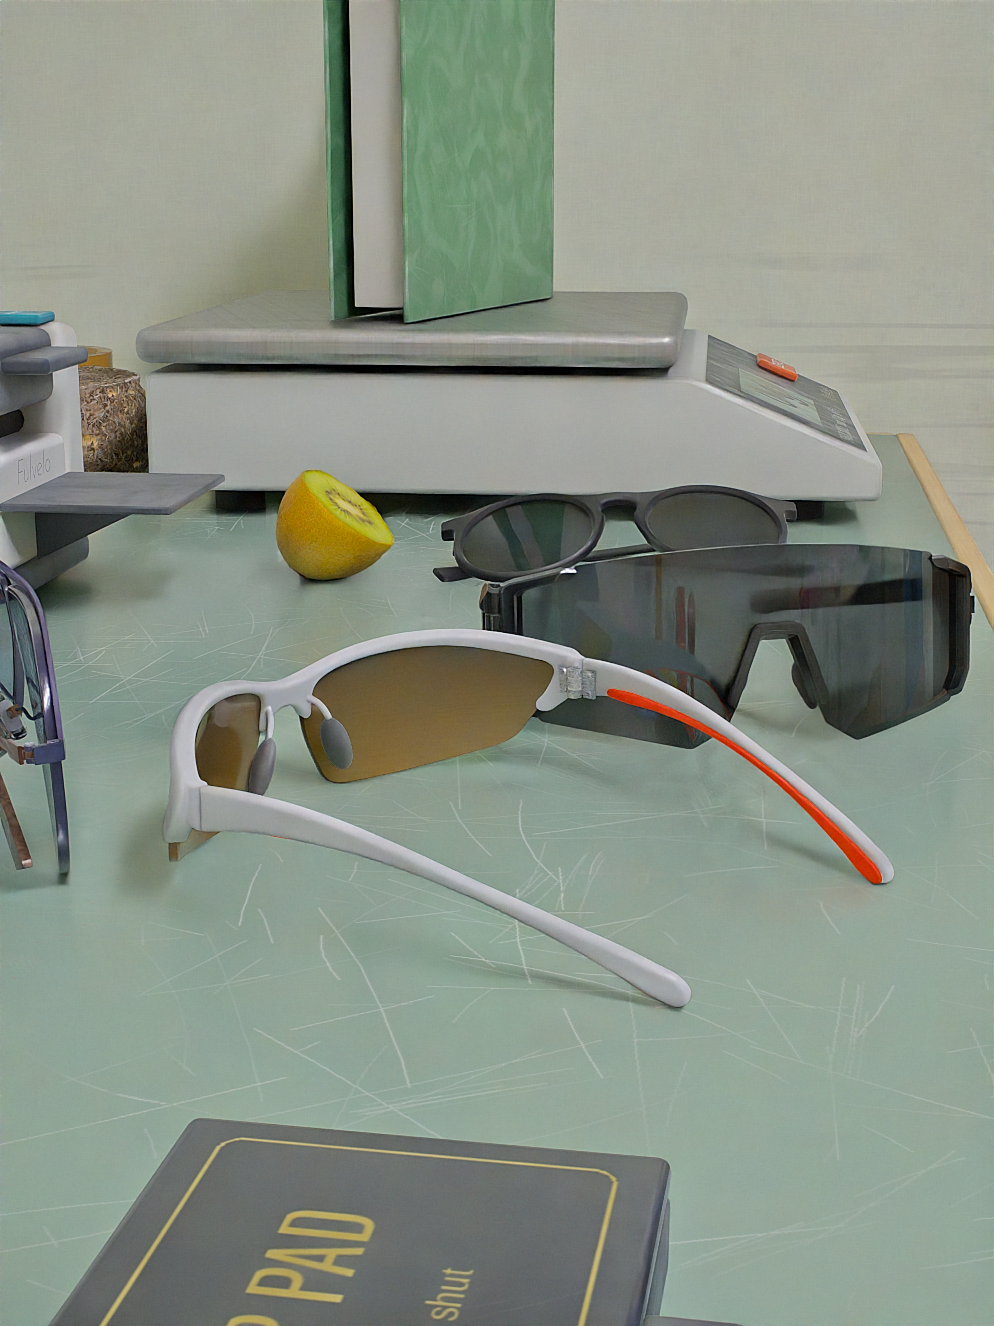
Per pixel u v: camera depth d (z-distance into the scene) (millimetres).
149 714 573
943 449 1176
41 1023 368
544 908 425
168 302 1212
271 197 1188
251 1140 288
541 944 405
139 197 1198
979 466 1176
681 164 1153
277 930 413
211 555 800
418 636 506
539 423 858
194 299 1210
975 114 1126
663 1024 368
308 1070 350
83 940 408
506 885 438
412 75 850
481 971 392
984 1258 289
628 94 1147
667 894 433
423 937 409
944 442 1175
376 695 509
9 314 734
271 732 478
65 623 684
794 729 557
